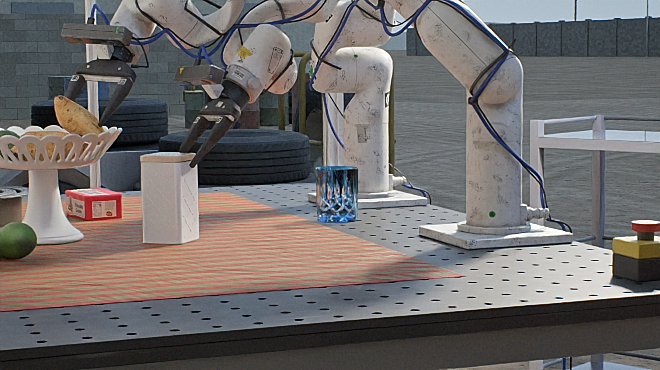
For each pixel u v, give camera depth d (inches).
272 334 63.36
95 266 81.28
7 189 103.99
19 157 87.89
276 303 69.07
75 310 67.79
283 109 375.76
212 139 91.10
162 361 61.68
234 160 255.30
